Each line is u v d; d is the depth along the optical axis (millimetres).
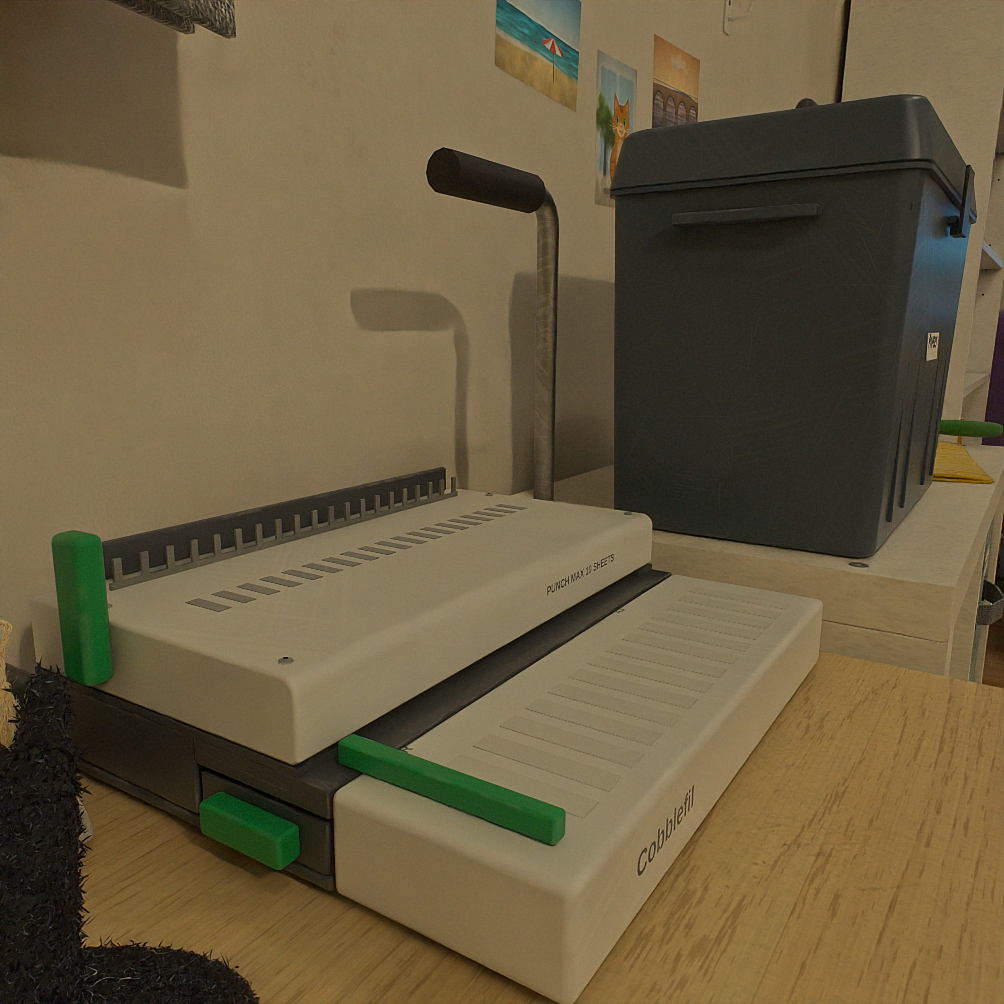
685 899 316
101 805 375
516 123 776
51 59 426
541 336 613
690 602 511
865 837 356
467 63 705
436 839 277
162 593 397
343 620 362
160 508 506
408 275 672
